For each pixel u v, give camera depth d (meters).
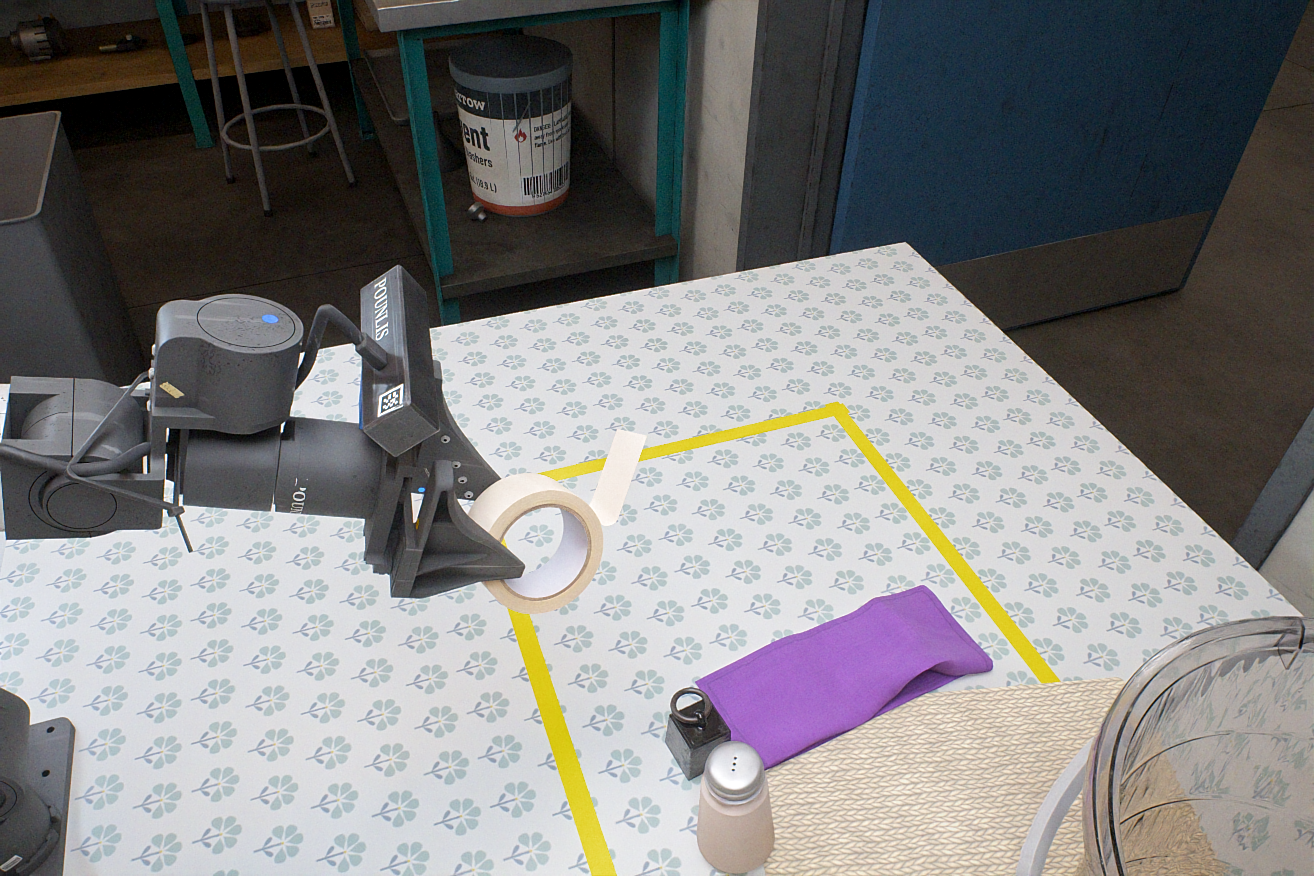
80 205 2.036
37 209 1.687
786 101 1.900
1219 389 2.384
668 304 1.217
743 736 0.749
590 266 2.299
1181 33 2.101
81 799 0.705
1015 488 0.975
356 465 0.540
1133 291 2.637
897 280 1.270
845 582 0.878
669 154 2.235
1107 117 2.181
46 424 0.477
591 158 2.694
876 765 0.736
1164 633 0.838
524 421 1.041
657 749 0.747
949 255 2.278
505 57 2.274
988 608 0.857
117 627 0.825
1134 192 2.380
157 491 0.487
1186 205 2.488
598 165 2.662
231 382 0.478
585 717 0.768
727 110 2.038
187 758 0.733
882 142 1.990
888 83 1.902
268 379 0.486
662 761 0.740
